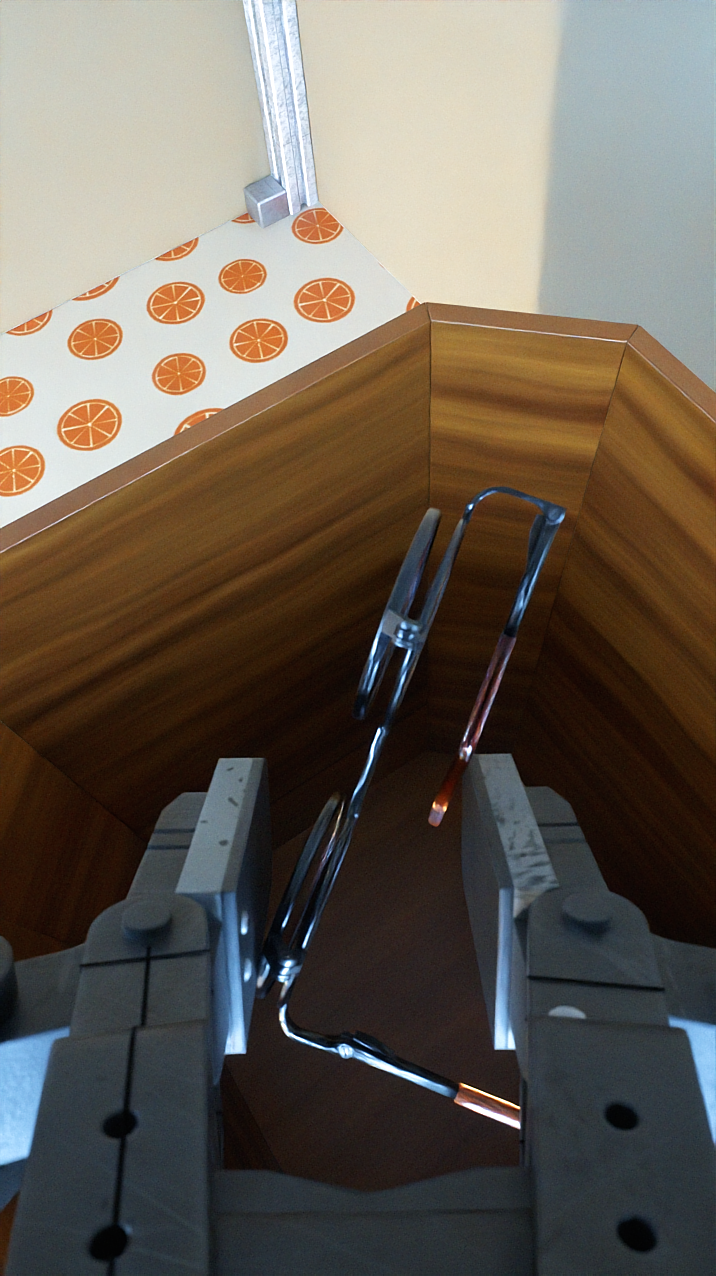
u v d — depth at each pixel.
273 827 0.536
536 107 0.525
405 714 0.525
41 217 0.730
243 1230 0.064
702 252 0.476
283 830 0.549
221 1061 0.101
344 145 0.742
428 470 0.358
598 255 0.547
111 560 0.294
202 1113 0.066
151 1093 0.067
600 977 0.086
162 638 0.340
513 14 0.500
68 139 0.696
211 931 0.102
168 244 0.817
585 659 0.419
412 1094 0.500
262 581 0.349
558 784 0.525
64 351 0.775
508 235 0.615
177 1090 0.068
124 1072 0.069
